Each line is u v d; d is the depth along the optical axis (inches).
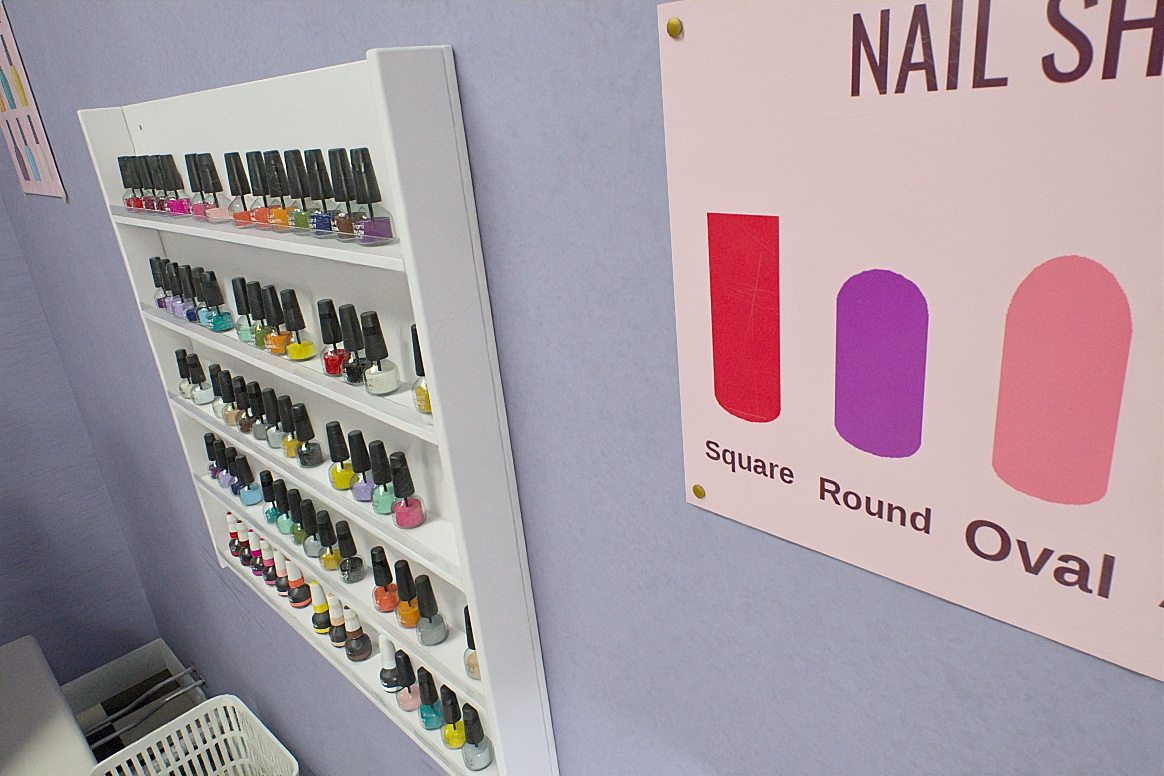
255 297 34.45
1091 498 13.22
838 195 14.75
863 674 18.20
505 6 19.62
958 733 16.82
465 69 21.51
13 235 82.72
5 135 69.36
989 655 15.68
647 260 18.92
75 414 89.94
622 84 17.74
